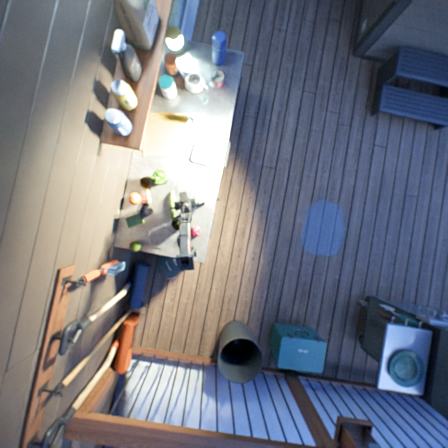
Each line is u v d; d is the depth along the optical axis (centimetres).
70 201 109.3
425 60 244.0
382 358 178.0
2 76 66.7
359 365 265.0
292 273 265.3
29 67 74.6
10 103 70.6
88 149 115.7
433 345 179.2
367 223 271.6
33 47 74.6
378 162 275.1
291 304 263.9
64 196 104.2
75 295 129.6
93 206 131.2
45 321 107.4
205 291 260.0
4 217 76.0
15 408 98.6
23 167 79.7
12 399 95.8
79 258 126.6
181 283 259.1
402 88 261.1
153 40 127.2
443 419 246.8
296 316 263.7
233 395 230.1
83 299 139.7
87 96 106.8
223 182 265.4
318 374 262.4
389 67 257.9
